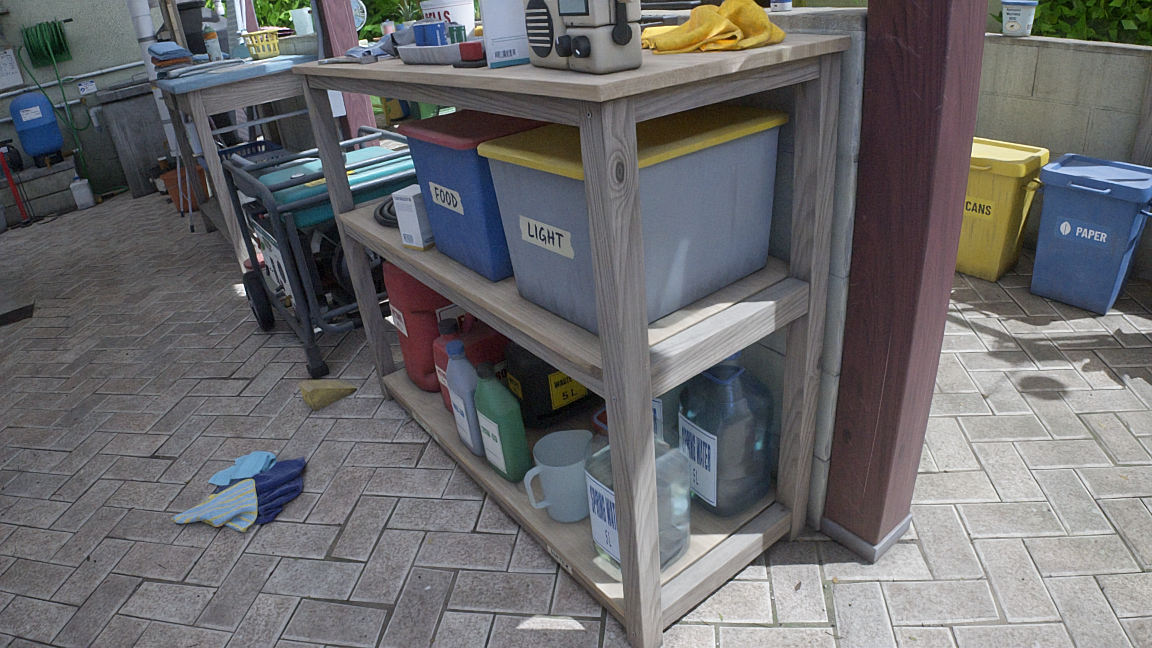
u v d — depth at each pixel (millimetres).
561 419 1559
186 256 3290
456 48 992
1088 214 1803
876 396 1078
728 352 950
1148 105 1811
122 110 4455
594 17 680
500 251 1123
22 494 1639
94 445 1822
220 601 1278
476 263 1170
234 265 3072
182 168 4183
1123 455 1351
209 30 2987
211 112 2547
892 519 1194
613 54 704
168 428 1871
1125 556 1119
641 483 920
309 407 1901
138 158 4621
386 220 1484
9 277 3392
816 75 876
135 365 2254
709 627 1132
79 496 1621
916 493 1351
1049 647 992
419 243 1319
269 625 1218
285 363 2154
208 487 1611
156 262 3266
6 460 1789
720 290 1031
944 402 1609
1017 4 2075
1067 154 1970
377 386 1968
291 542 1417
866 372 1078
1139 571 1089
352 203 1640
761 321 976
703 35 825
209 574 1346
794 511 1240
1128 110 1917
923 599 1120
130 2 3554
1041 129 2165
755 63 775
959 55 816
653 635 1078
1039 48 2074
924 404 1104
